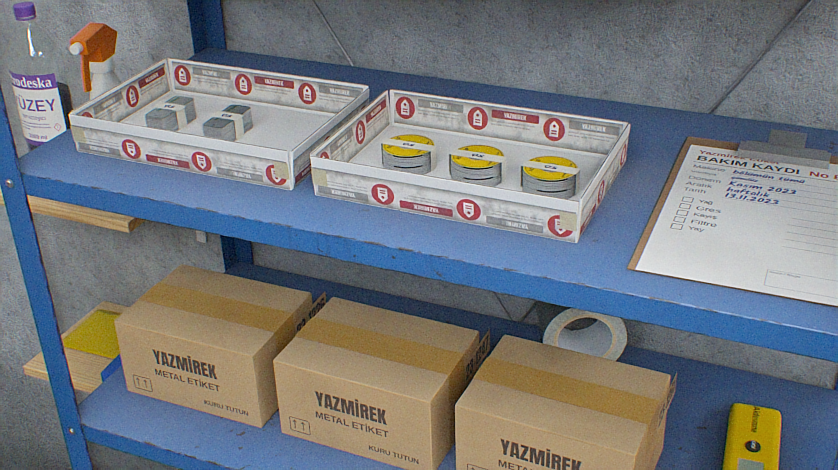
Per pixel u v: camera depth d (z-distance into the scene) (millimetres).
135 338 1435
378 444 1339
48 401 2226
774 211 1109
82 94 1772
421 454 1315
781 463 1331
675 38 1321
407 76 1481
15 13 1579
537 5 1374
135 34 1666
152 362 1444
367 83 1462
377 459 1353
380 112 1298
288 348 1370
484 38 1426
